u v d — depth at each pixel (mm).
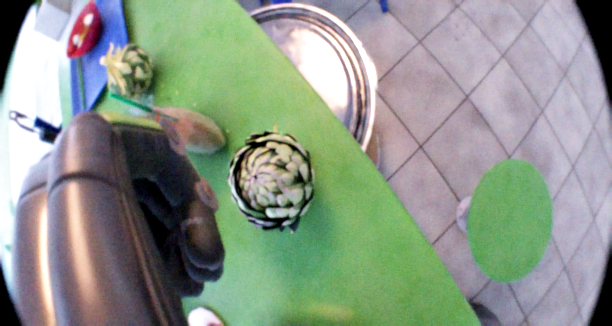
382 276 391
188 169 87
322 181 424
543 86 921
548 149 909
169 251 104
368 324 390
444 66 1073
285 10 574
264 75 461
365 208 404
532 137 939
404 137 1109
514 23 969
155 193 95
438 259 371
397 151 1114
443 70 1074
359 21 1187
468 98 1038
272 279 435
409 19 1124
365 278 397
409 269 381
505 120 984
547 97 914
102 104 595
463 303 353
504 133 984
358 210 407
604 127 776
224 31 493
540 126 926
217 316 459
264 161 311
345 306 402
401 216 389
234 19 489
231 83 478
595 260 763
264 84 460
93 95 607
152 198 95
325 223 419
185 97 506
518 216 584
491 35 1009
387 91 1138
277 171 312
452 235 1030
